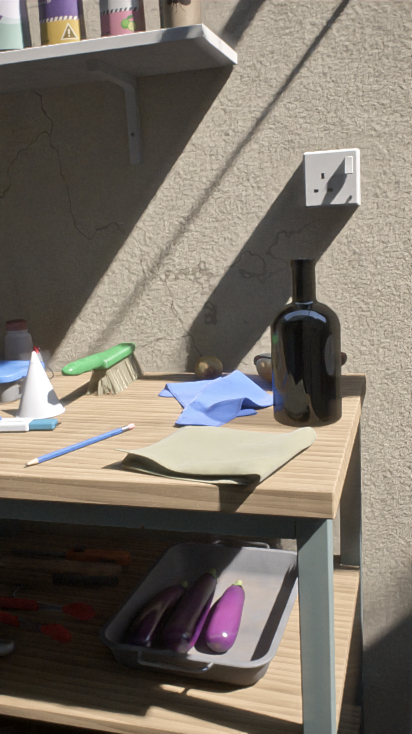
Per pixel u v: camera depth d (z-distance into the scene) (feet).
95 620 3.570
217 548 3.943
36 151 4.153
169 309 4.137
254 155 3.808
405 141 3.583
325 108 3.655
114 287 4.204
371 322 3.829
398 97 3.547
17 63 3.393
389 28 3.490
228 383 3.508
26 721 3.502
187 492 2.414
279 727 2.747
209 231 3.968
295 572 3.781
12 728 3.459
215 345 4.106
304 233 3.825
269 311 3.973
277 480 2.383
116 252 4.151
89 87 3.979
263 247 3.903
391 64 3.523
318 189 3.625
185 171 3.932
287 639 3.315
